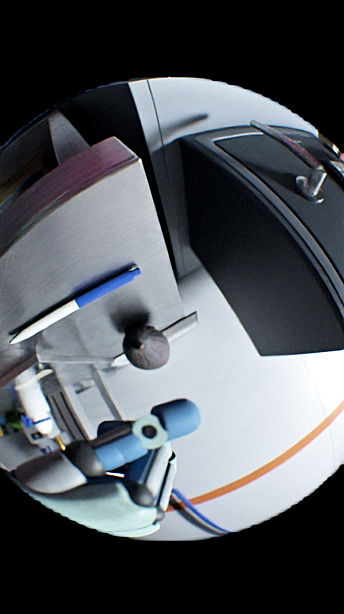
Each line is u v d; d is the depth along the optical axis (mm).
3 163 342
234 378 660
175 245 488
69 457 55
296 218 165
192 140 207
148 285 229
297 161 187
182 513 535
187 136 211
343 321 140
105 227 119
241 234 246
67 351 276
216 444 613
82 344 284
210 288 738
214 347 692
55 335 211
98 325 254
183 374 685
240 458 586
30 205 89
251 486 540
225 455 597
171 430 73
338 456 469
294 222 164
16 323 146
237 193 196
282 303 239
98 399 697
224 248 324
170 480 75
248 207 195
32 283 121
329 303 149
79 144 149
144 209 122
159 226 146
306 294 180
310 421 575
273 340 325
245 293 345
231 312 711
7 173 403
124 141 276
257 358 665
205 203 286
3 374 213
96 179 85
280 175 182
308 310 189
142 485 55
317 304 168
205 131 212
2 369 199
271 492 508
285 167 185
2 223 91
